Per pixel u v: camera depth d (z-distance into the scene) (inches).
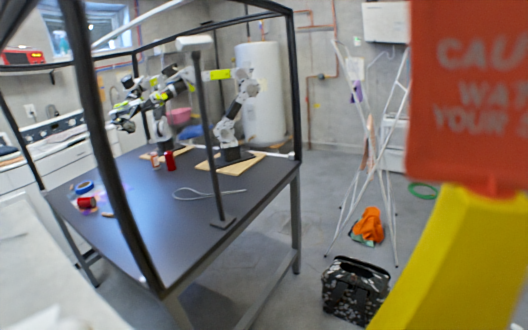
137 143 84.41
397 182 91.72
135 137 83.11
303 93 124.78
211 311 48.66
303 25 109.12
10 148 43.93
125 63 94.12
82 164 60.32
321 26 102.81
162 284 20.14
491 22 7.25
